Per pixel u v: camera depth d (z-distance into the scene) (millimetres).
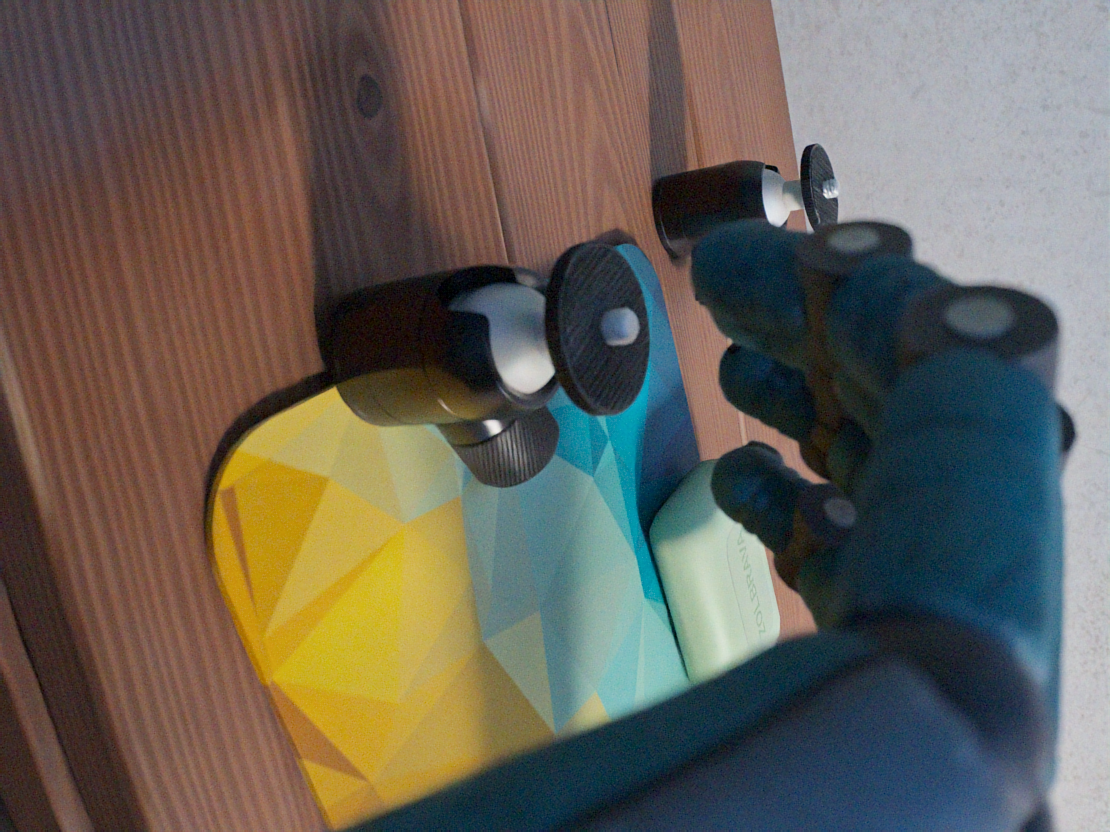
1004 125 392
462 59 221
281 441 166
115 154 142
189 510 151
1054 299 400
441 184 212
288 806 164
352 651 178
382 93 196
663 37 323
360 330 170
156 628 144
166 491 148
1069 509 419
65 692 145
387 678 186
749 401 136
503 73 237
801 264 88
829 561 129
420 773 192
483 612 214
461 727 205
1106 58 360
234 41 162
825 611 127
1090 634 427
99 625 136
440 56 214
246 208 164
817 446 130
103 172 140
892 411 67
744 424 368
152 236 147
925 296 76
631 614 274
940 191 417
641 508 283
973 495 56
